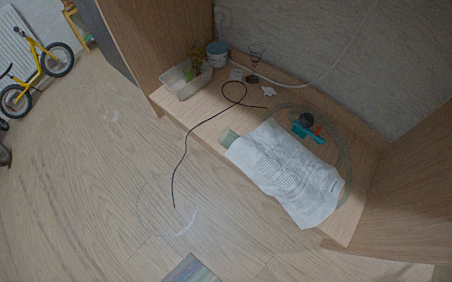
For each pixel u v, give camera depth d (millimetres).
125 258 394
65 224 420
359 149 420
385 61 262
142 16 320
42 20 606
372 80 323
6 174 485
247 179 500
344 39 306
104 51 633
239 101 496
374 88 332
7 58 477
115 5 246
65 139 603
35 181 489
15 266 266
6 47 430
